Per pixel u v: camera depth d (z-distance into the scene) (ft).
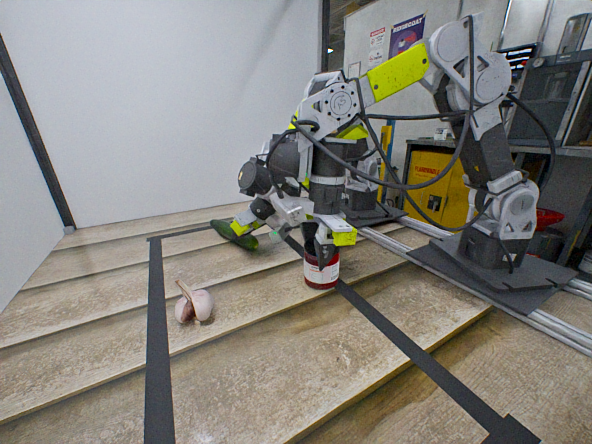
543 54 6.182
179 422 0.806
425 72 1.029
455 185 6.593
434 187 7.108
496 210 1.306
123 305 1.333
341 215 1.264
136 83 2.200
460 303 1.313
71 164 2.165
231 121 2.695
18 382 0.937
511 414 0.814
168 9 2.141
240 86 2.623
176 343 1.098
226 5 2.333
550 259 5.260
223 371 0.971
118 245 1.997
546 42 6.095
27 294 1.429
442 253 1.635
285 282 1.507
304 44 2.805
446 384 0.910
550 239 5.069
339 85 0.998
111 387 0.916
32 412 0.838
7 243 1.451
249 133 2.832
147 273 1.616
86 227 2.358
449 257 1.571
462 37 0.958
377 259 1.743
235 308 1.301
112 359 1.026
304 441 0.754
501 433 0.764
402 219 2.314
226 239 2.075
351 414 0.822
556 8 5.839
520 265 1.418
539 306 1.283
